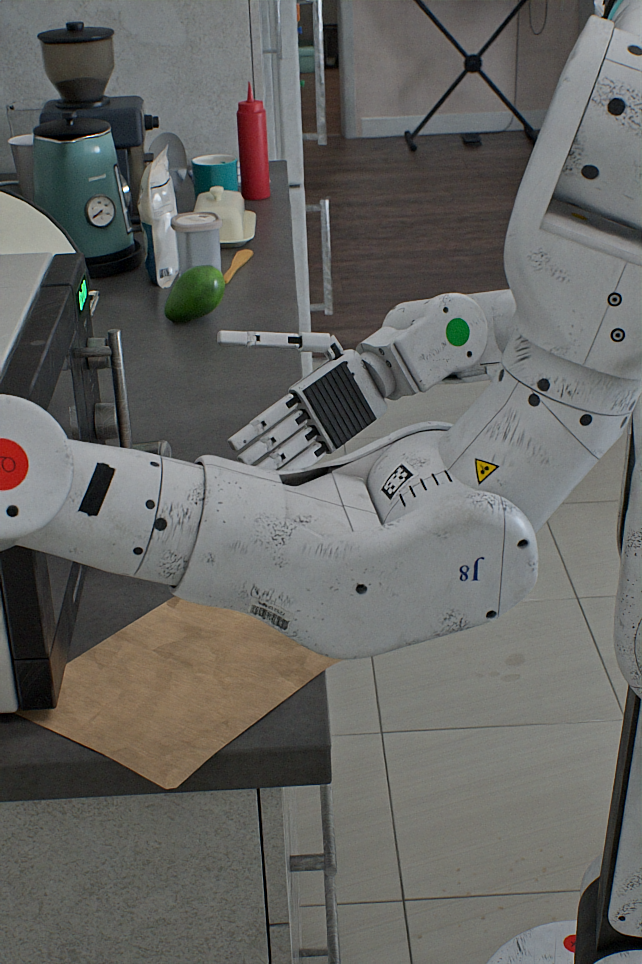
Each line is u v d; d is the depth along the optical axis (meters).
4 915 1.199
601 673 2.850
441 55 7.176
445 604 0.882
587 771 2.570
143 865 1.183
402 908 2.275
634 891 1.295
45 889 1.189
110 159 2.236
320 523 0.886
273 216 2.548
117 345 1.357
